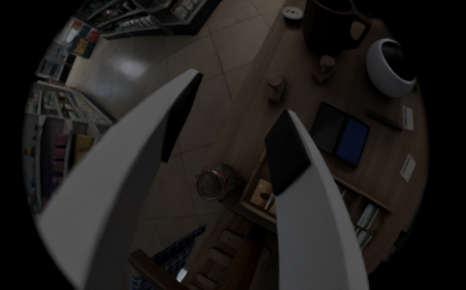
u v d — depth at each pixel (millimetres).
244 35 1336
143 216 1669
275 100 357
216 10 1469
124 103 1878
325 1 209
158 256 317
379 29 247
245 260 331
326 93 333
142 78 1779
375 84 248
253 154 392
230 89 1361
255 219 382
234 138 410
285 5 365
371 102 286
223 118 1371
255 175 364
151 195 1622
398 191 244
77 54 2460
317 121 339
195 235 479
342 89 317
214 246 681
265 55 389
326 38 250
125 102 1871
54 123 888
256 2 1300
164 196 1556
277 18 376
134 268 206
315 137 340
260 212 354
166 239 1544
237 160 405
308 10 220
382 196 265
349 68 307
